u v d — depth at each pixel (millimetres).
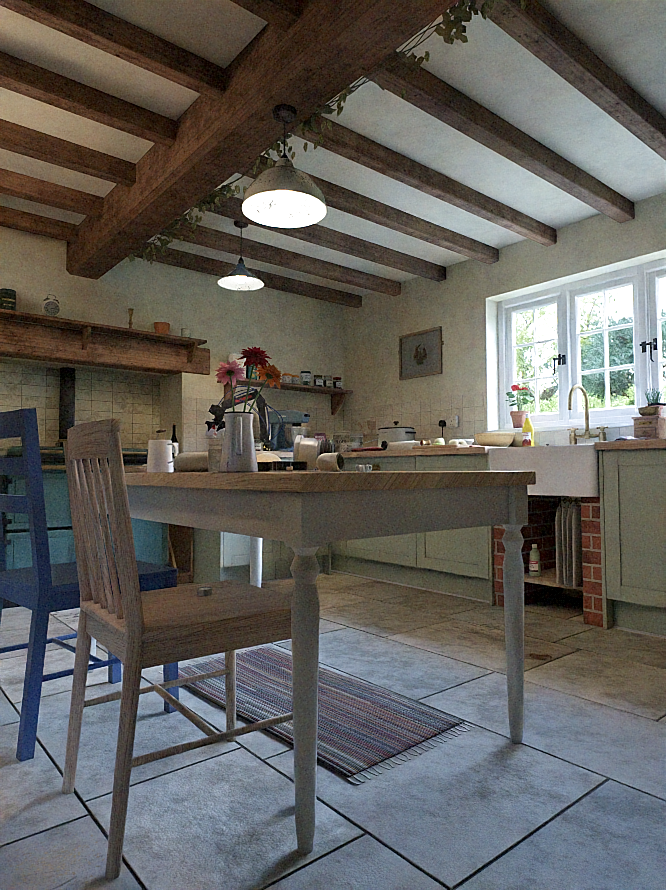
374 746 1640
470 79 2310
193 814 1334
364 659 2425
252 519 1382
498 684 2135
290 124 2196
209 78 2192
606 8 1957
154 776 1501
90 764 1563
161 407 4598
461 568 3529
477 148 2805
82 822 1305
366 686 2098
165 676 1907
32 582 1704
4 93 2384
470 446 3488
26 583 1694
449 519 1523
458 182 3121
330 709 1894
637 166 2978
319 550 4341
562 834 1254
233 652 1696
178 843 1230
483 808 1352
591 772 1511
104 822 1305
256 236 3845
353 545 4294
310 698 1200
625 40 2104
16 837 1252
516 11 1854
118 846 1129
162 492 1778
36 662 1613
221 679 2173
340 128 2600
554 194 3277
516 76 2294
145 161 2834
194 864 1164
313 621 1208
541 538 3512
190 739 1707
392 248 4063
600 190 3114
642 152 2847
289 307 4970
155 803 1379
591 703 1958
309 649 1202
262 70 2032
